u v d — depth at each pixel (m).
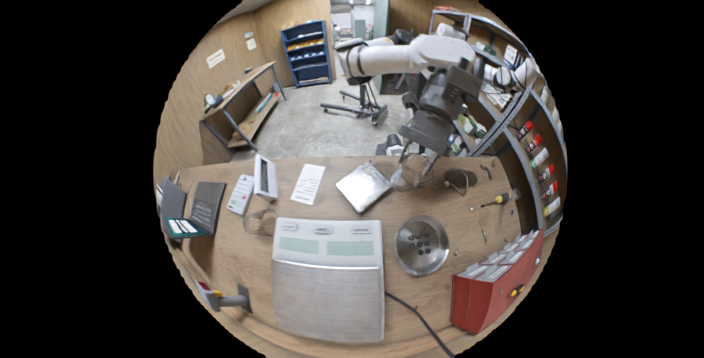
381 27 1.289
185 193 0.297
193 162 0.793
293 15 1.134
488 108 0.693
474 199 0.344
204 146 0.982
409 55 0.179
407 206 0.344
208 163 1.083
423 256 0.265
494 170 0.401
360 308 0.167
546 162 0.296
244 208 0.315
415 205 0.344
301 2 0.880
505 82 0.195
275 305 0.150
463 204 0.338
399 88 2.491
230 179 0.380
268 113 2.114
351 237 0.253
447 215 0.325
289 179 0.384
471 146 0.988
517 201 0.660
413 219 0.297
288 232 0.252
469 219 0.313
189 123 0.620
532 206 0.452
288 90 2.582
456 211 0.329
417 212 0.334
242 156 1.585
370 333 0.132
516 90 0.178
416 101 0.609
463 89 0.101
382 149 1.389
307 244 0.242
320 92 2.390
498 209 0.316
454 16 0.570
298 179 0.384
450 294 0.207
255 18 0.784
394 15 1.319
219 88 1.008
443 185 0.360
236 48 0.932
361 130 1.772
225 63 0.888
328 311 0.160
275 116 2.035
